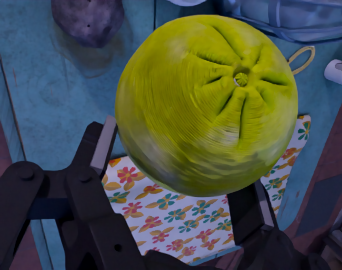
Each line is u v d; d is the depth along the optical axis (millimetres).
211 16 120
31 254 1567
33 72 419
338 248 3012
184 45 107
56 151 497
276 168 783
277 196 859
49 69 426
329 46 638
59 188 101
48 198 97
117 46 448
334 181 2556
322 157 2278
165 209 683
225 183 117
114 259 81
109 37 379
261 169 118
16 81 416
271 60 108
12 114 460
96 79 462
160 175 122
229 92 100
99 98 480
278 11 353
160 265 93
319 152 841
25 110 441
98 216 94
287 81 114
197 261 867
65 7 342
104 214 95
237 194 155
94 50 437
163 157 112
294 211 961
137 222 666
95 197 99
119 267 80
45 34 401
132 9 431
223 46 105
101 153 117
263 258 108
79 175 101
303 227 2770
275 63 109
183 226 745
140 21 444
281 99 107
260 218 130
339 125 2149
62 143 494
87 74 452
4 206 84
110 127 130
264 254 114
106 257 81
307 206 2586
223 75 101
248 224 137
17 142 486
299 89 669
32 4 377
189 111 101
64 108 465
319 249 3234
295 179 861
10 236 79
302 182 887
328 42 345
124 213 632
